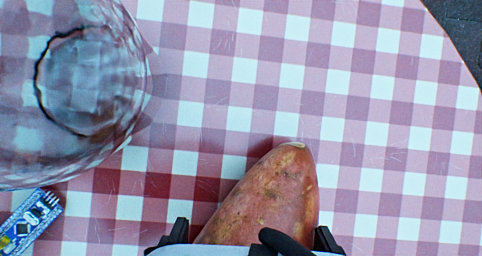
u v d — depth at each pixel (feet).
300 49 1.004
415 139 1.053
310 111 1.014
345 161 1.031
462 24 4.756
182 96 0.972
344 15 1.014
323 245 0.756
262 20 0.989
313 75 1.011
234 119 0.990
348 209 1.038
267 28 0.991
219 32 0.977
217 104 0.984
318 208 0.875
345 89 1.023
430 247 1.072
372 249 1.051
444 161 1.066
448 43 1.053
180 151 0.977
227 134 0.990
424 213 1.065
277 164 0.866
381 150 1.042
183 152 0.978
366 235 1.047
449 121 1.063
